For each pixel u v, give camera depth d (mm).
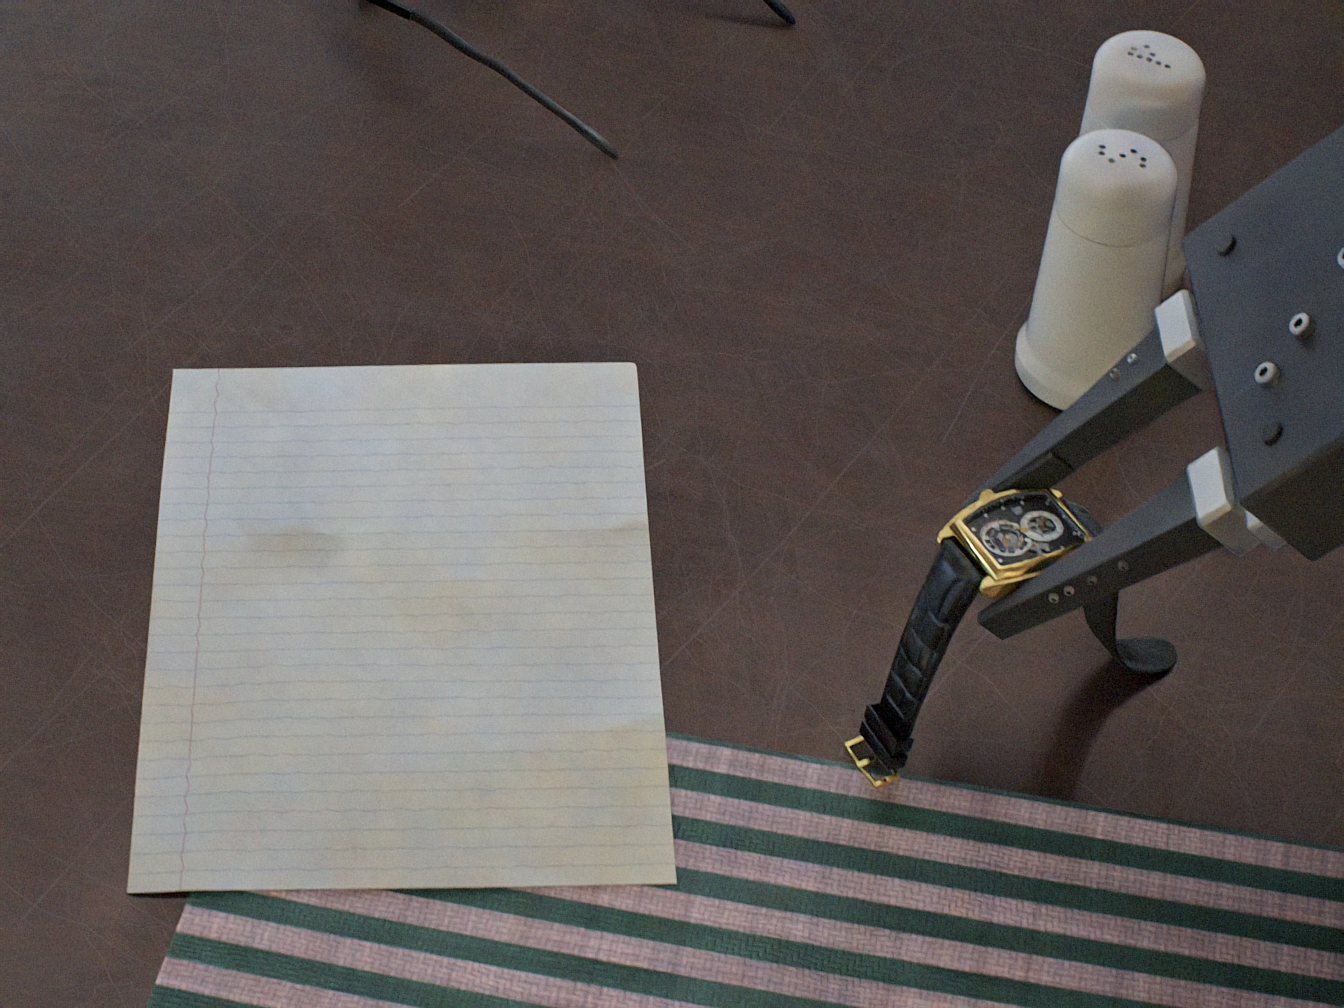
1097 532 780
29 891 777
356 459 897
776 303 951
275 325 942
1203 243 755
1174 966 758
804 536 875
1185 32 1064
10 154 1007
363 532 874
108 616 850
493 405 914
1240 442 707
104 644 842
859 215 984
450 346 935
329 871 781
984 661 839
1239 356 722
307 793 800
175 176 998
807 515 881
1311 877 779
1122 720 822
